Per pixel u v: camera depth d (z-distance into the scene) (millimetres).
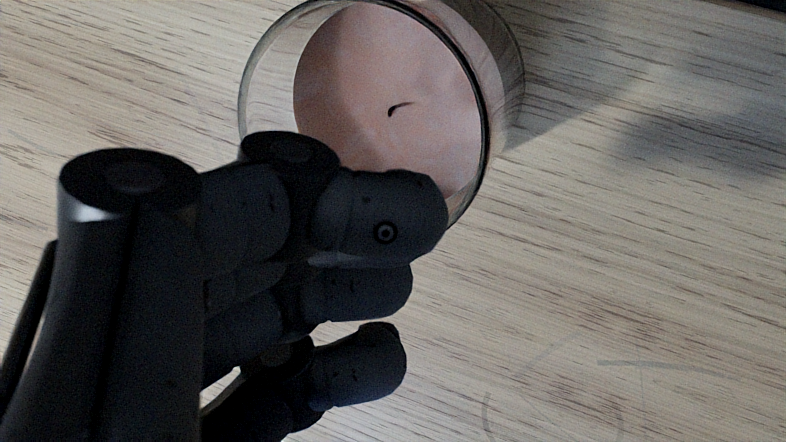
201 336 68
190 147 323
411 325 323
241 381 142
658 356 292
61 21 319
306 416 147
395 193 98
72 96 333
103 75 323
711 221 265
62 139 344
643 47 249
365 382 143
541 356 309
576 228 282
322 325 339
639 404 303
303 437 371
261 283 115
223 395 141
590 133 266
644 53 250
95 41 317
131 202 75
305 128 240
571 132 268
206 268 85
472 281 305
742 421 292
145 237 69
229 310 127
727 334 280
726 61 243
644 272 280
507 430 329
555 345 305
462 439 339
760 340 277
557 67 261
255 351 132
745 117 248
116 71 320
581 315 296
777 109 244
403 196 98
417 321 322
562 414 317
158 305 62
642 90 255
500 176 284
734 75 244
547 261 291
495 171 283
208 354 123
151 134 327
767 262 265
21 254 383
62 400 52
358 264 123
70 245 70
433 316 318
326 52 228
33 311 67
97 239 70
